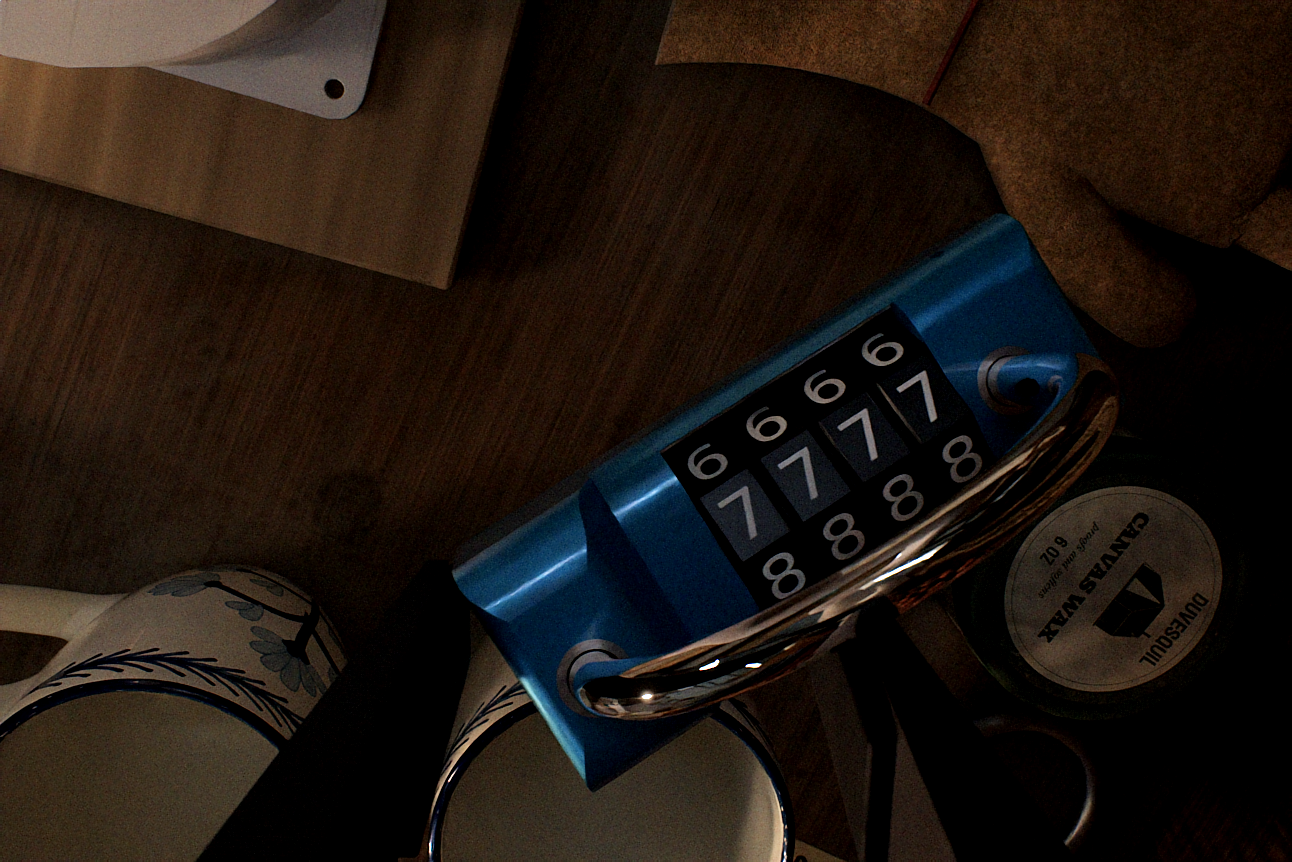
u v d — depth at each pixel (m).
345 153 0.352
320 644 0.353
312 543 0.400
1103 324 0.381
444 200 0.357
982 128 0.360
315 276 0.378
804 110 0.375
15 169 0.348
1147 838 0.455
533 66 0.366
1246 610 0.388
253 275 0.377
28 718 0.293
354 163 0.353
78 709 0.368
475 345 0.387
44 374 0.380
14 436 0.384
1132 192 0.366
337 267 0.378
